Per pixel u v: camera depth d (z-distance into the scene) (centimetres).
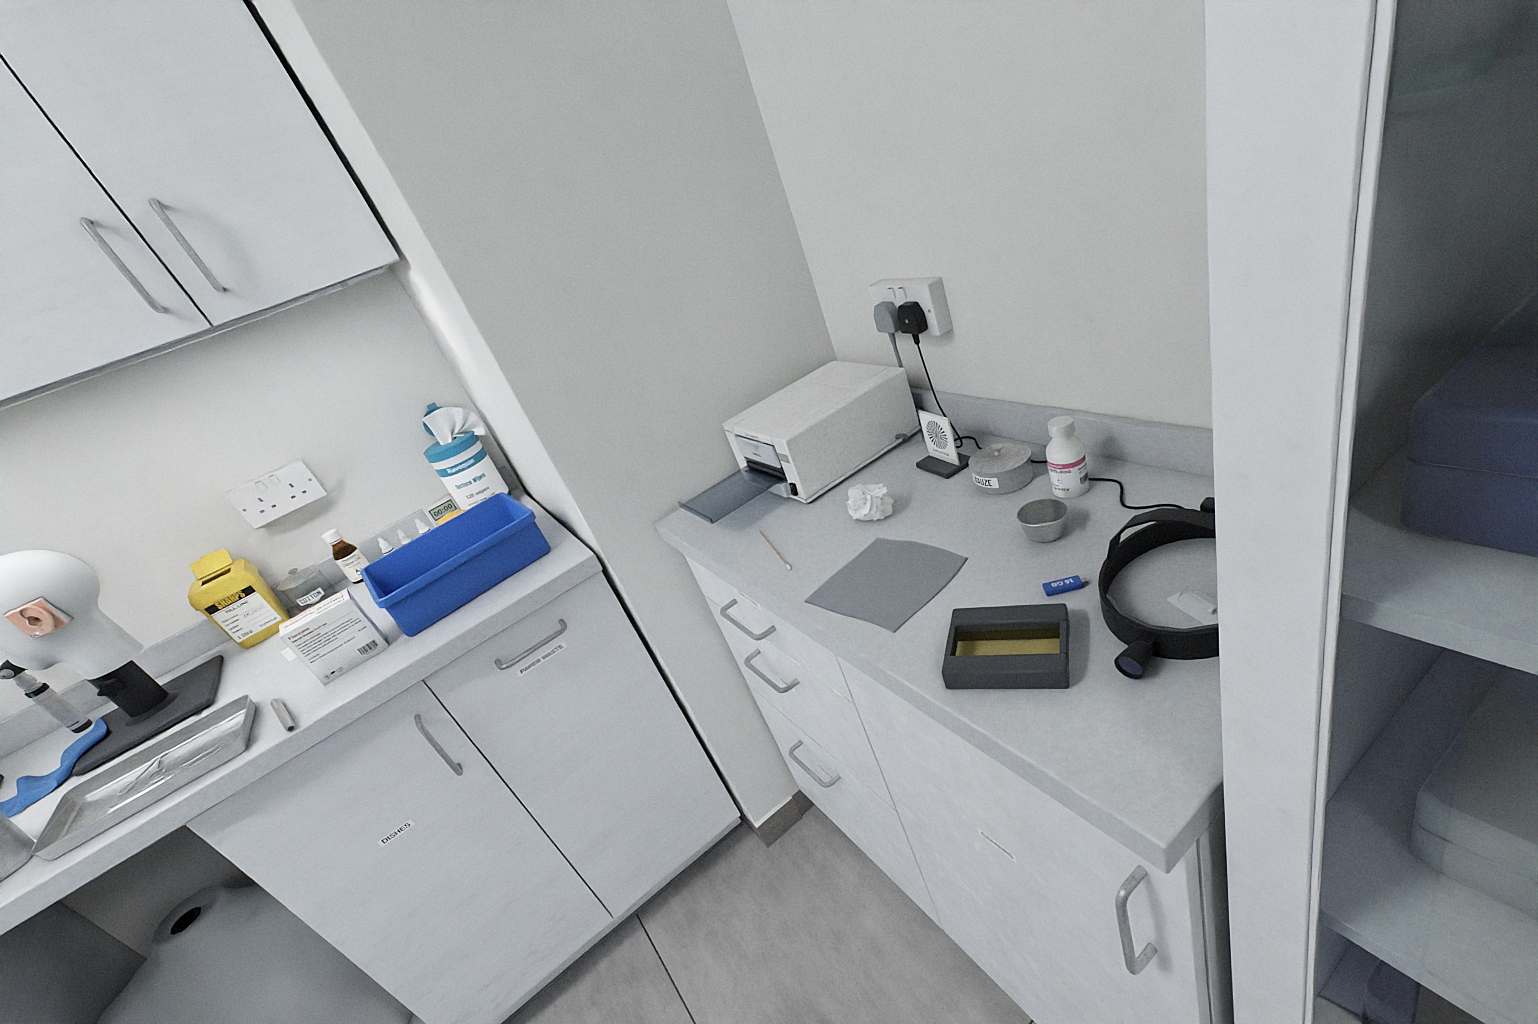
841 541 104.2
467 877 133.6
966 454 114.2
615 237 115.0
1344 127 26.6
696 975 149.8
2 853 100.0
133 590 140.8
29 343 102.8
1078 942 82.4
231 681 132.0
